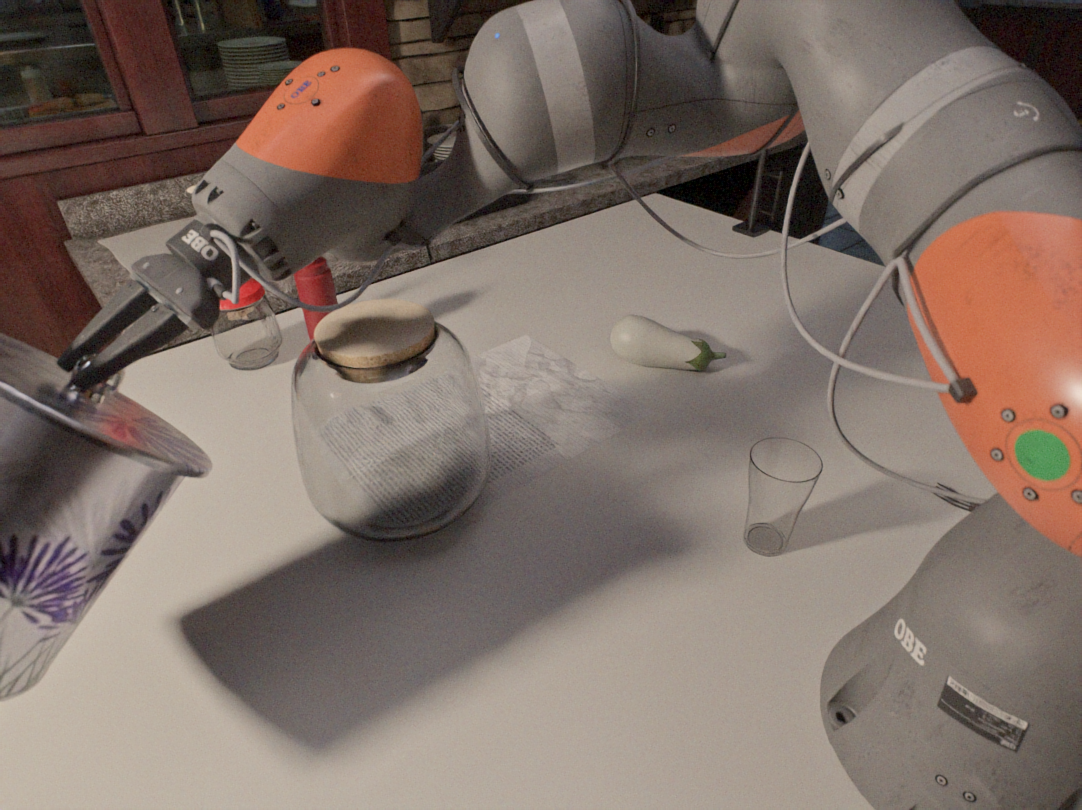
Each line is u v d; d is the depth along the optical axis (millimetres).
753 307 1219
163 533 787
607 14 518
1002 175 373
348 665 641
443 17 1816
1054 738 427
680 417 952
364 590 714
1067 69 5199
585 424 943
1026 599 432
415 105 562
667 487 835
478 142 565
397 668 637
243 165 514
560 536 771
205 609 697
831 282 1296
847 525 776
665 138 580
